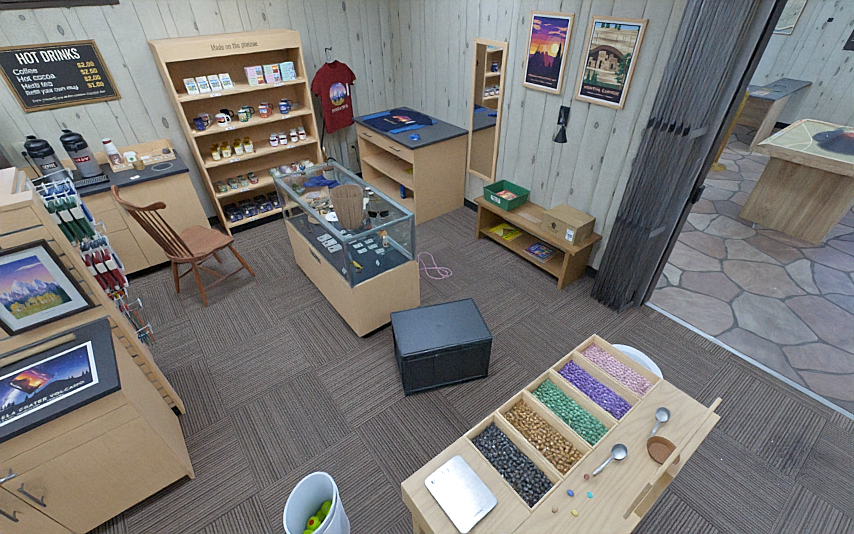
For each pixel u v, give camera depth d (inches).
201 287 128.69
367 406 101.11
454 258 151.73
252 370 110.54
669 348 115.24
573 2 109.38
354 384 106.47
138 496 79.34
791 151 148.02
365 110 191.09
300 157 181.73
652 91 102.32
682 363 110.88
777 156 151.83
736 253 152.36
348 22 166.46
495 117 147.93
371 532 78.60
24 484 63.84
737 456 89.89
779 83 241.47
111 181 126.94
